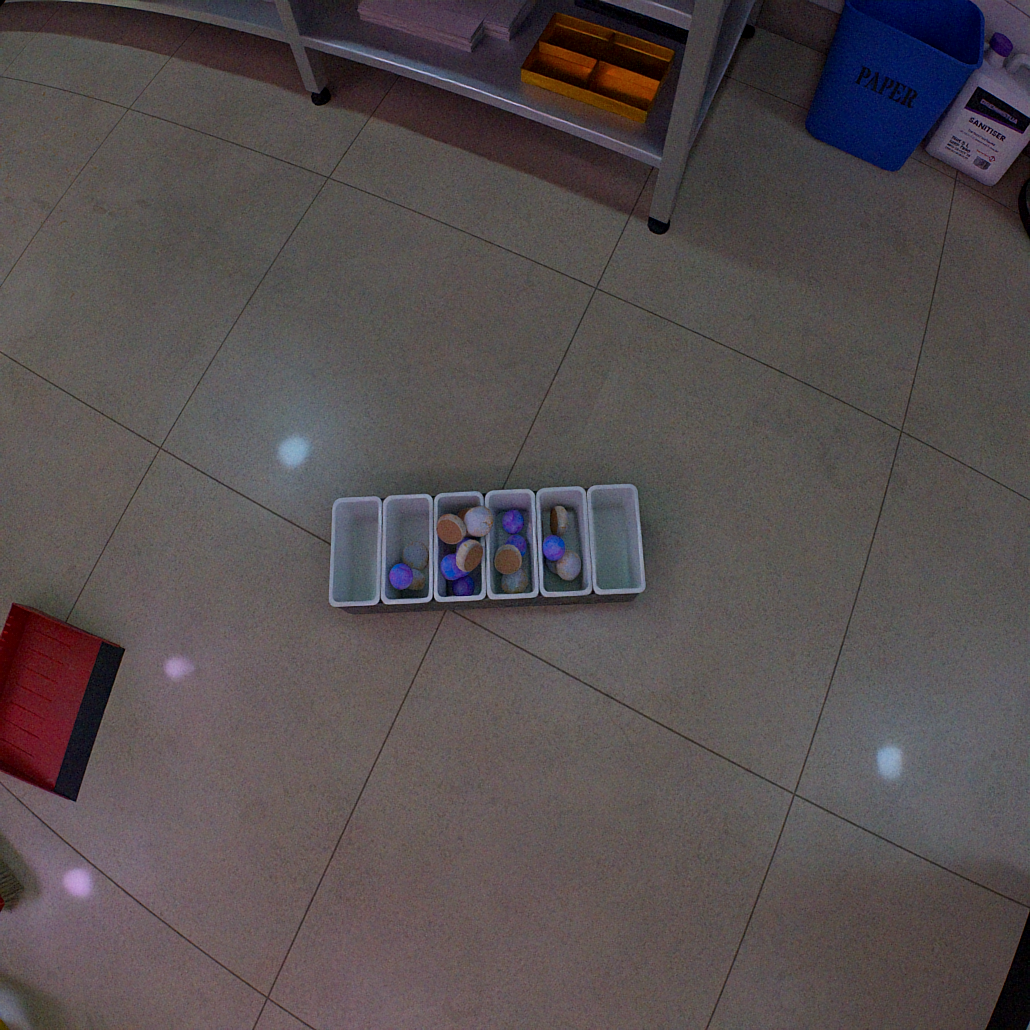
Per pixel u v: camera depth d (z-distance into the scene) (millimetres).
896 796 867
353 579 968
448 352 1077
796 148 1178
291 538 998
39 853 876
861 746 888
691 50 790
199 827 886
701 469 1008
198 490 1025
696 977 816
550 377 1059
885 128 1076
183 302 1125
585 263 1116
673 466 1011
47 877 866
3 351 1117
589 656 936
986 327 1064
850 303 1081
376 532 988
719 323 1076
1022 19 926
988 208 1136
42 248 1180
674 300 1091
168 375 1085
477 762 902
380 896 857
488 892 855
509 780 894
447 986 823
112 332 1115
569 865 862
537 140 1195
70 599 983
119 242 1171
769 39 1263
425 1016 813
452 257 1128
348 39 1078
